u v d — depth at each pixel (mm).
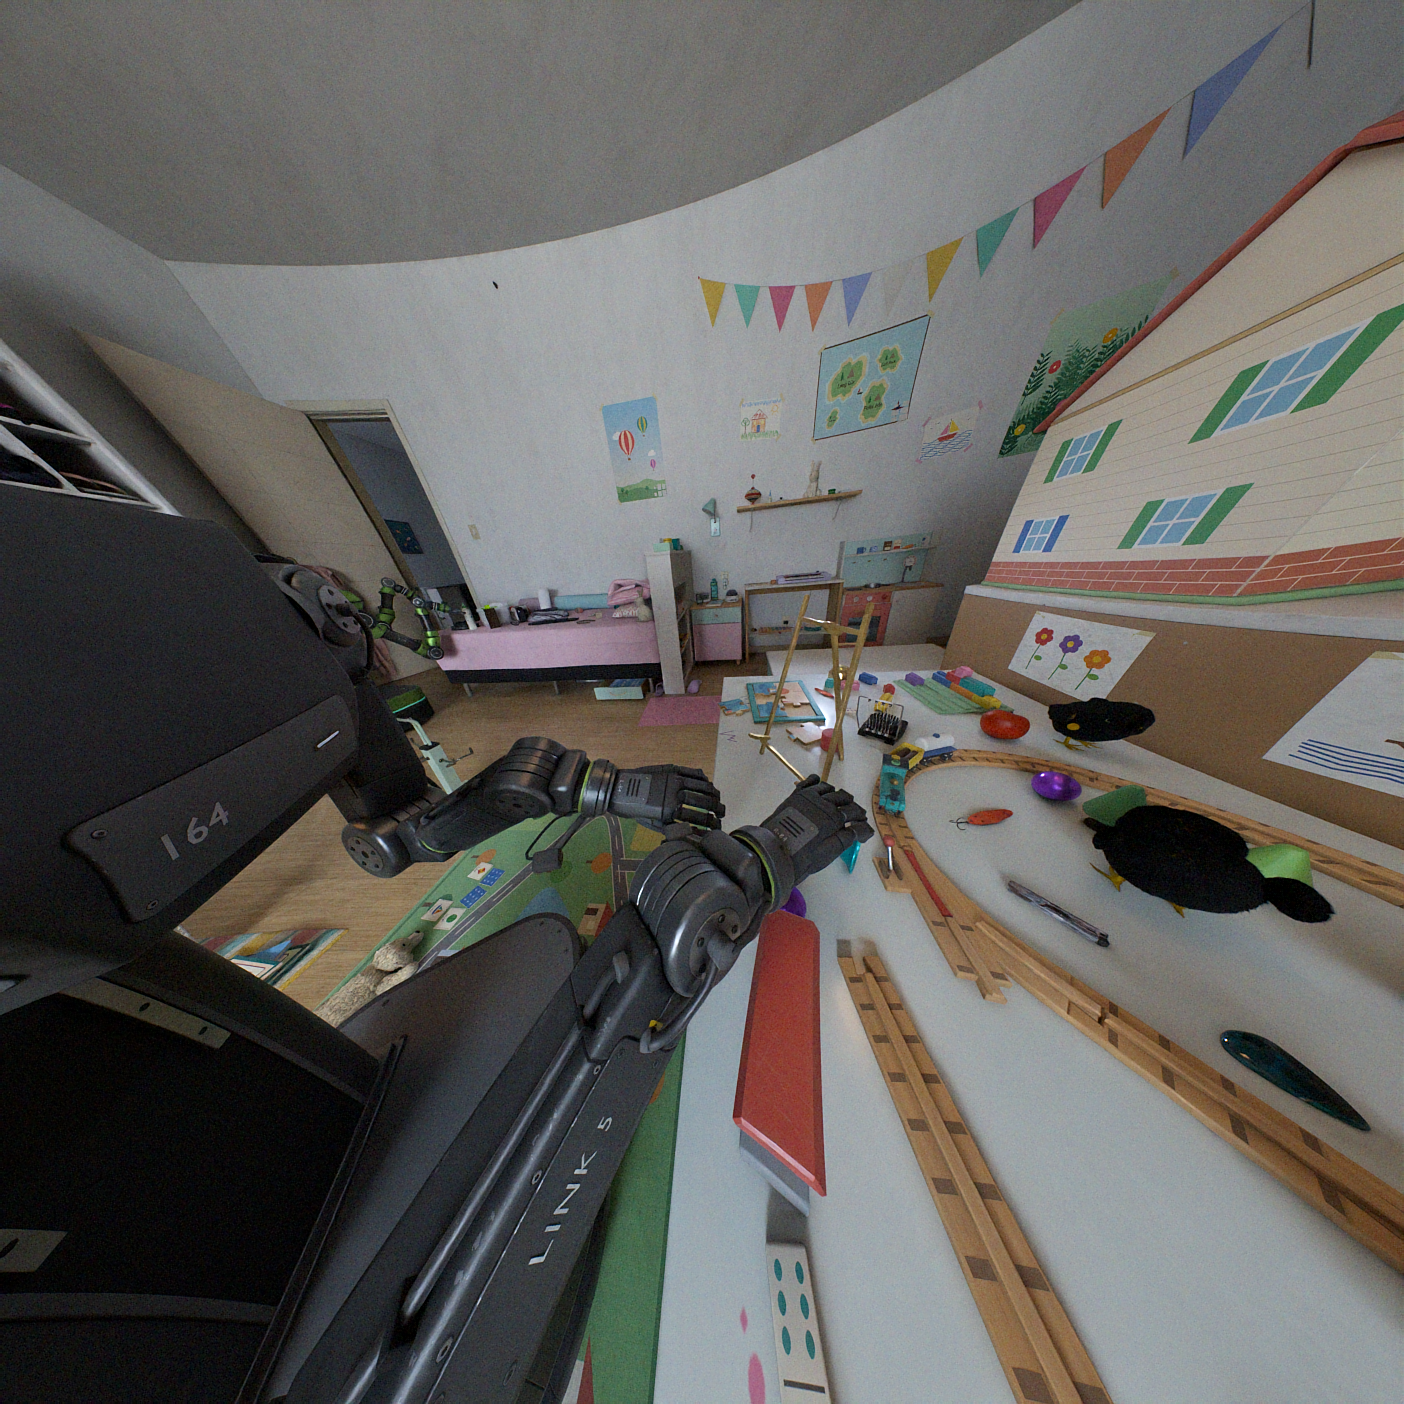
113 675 203
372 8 1501
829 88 1714
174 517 263
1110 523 666
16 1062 294
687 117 1708
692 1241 216
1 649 180
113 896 188
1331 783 461
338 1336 155
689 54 1569
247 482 2481
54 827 174
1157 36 1767
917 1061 259
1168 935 341
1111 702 548
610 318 2209
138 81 1777
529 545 2930
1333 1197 236
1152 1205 230
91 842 180
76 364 2188
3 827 166
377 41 1557
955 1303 205
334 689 330
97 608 209
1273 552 511
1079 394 741
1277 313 543
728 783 567
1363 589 516
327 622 368
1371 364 481
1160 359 637
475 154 1794
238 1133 382
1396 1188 248
